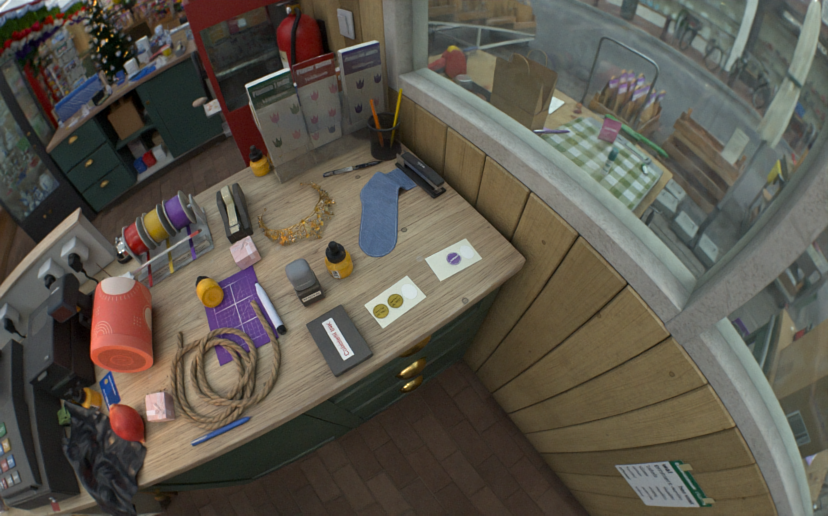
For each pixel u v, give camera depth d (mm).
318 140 830
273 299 596
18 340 492
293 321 569
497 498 1034
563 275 574
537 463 1103
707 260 1549
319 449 1190
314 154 836
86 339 506
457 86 686
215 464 592
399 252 647
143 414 448
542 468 1086
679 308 355
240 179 799
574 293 566
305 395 492
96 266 630
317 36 883
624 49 3996
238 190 695
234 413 458
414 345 601
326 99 717
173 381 484
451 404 1292
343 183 765
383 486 1096
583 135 864
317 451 1187
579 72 3130
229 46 993
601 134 838
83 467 314
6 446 197
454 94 663
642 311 424
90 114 1458
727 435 278
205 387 481
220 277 627
